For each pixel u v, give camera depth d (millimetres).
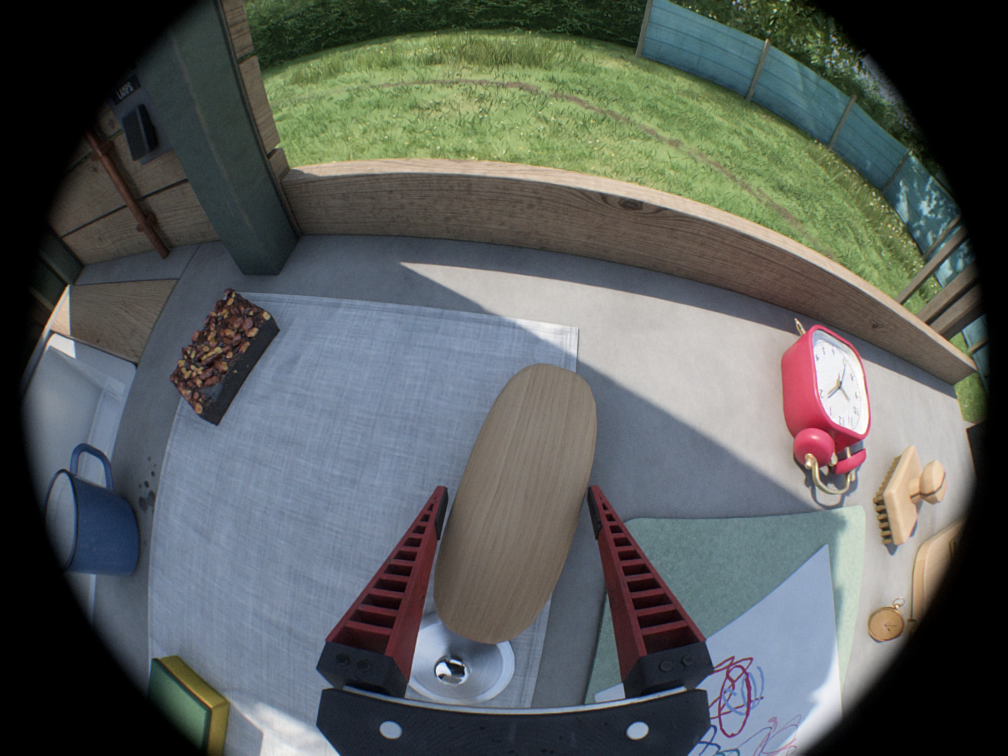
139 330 255
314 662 152
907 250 2689
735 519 199
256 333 227
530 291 277
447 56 3654
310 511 198
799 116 4131
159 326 258
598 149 2420
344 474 211
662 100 3294
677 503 210
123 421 208
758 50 3305
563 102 2936
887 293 2186
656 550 193
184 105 109
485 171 238
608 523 144
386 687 70
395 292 274
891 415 239
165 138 137
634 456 224
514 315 267
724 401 242
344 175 241
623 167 2381
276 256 271
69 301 286
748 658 149
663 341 263
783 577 176
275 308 264
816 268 230
